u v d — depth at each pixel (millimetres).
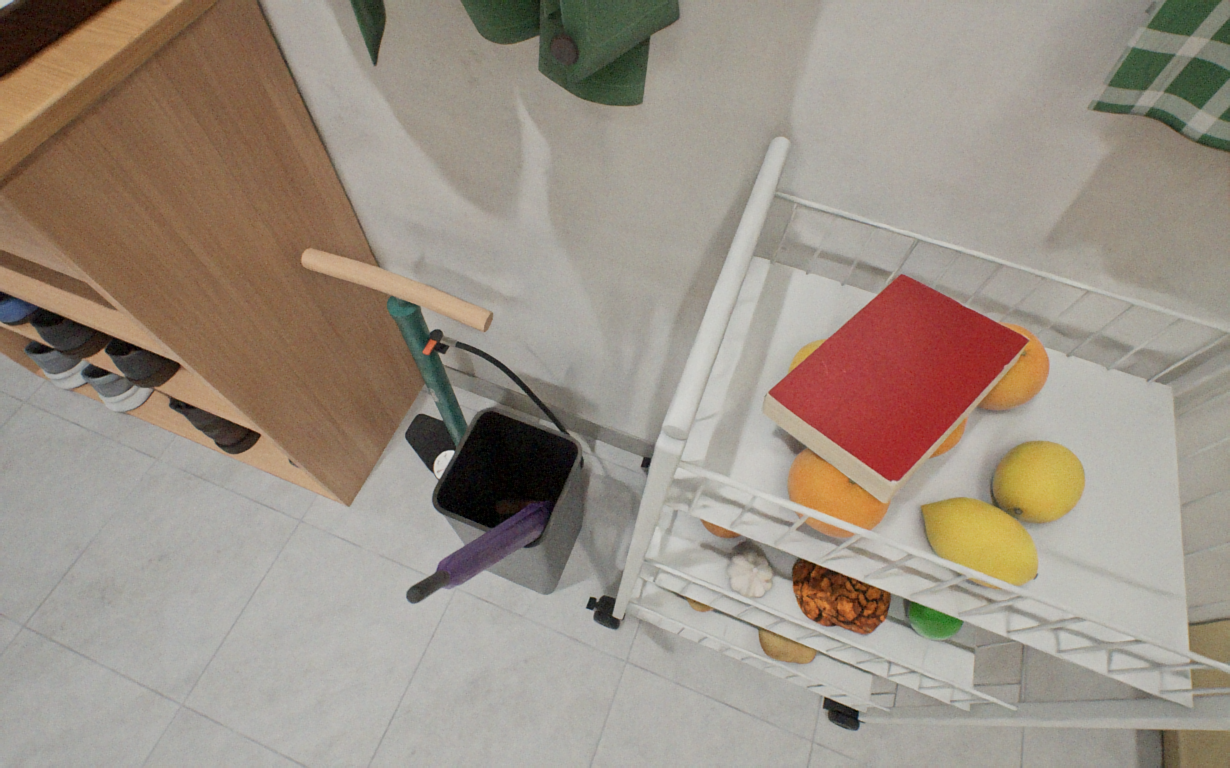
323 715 1031
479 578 1145
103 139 544
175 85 589
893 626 753
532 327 1003
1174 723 464
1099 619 391
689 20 494
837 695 952
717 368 573
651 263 759
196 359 724
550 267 846
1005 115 464
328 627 1096
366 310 1026
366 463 1206
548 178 703
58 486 1202
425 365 935
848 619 722
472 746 1017
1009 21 414
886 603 736
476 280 947
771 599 763
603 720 1041
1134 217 491
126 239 594
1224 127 360
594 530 1194
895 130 505
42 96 494
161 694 1038
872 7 437
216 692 1042
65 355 982
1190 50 341
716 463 528
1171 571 496
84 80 509
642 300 829
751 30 482
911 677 726
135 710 1026
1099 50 409
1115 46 404
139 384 961
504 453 1035
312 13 632
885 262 622
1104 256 528
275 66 689
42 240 534
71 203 537
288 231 795
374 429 1190
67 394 1296
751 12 471
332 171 835
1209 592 905
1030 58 427
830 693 985
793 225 627
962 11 419
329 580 1134
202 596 1114
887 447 432
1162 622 477
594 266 807
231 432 1165
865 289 663
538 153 676
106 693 1036
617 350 963
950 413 443
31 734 1005
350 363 1034
